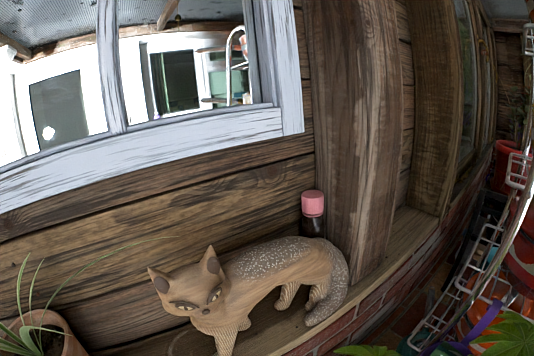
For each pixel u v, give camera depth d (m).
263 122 0.246
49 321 0.175
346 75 0.258
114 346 0.283
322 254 0.286
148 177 0.237
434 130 0.484
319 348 0.385
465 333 0.243
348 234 0.341
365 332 0.526
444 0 0.313
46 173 0.141
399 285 0.529
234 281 0.230
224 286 0.211
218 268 0.208
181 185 0.261
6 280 0.146
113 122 0.168
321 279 0.293
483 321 0.188
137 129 0.185
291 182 0.352
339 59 0.256
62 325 0.174
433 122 0.480
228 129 0.227
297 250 0.266
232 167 0.291
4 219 0.143
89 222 0.210
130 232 0.240
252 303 0.233
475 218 0.510
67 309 0.204
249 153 0.298
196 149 0.215
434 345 0.241
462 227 0.965
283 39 0.226
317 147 0.346
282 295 0.335
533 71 0.179
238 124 0.231
